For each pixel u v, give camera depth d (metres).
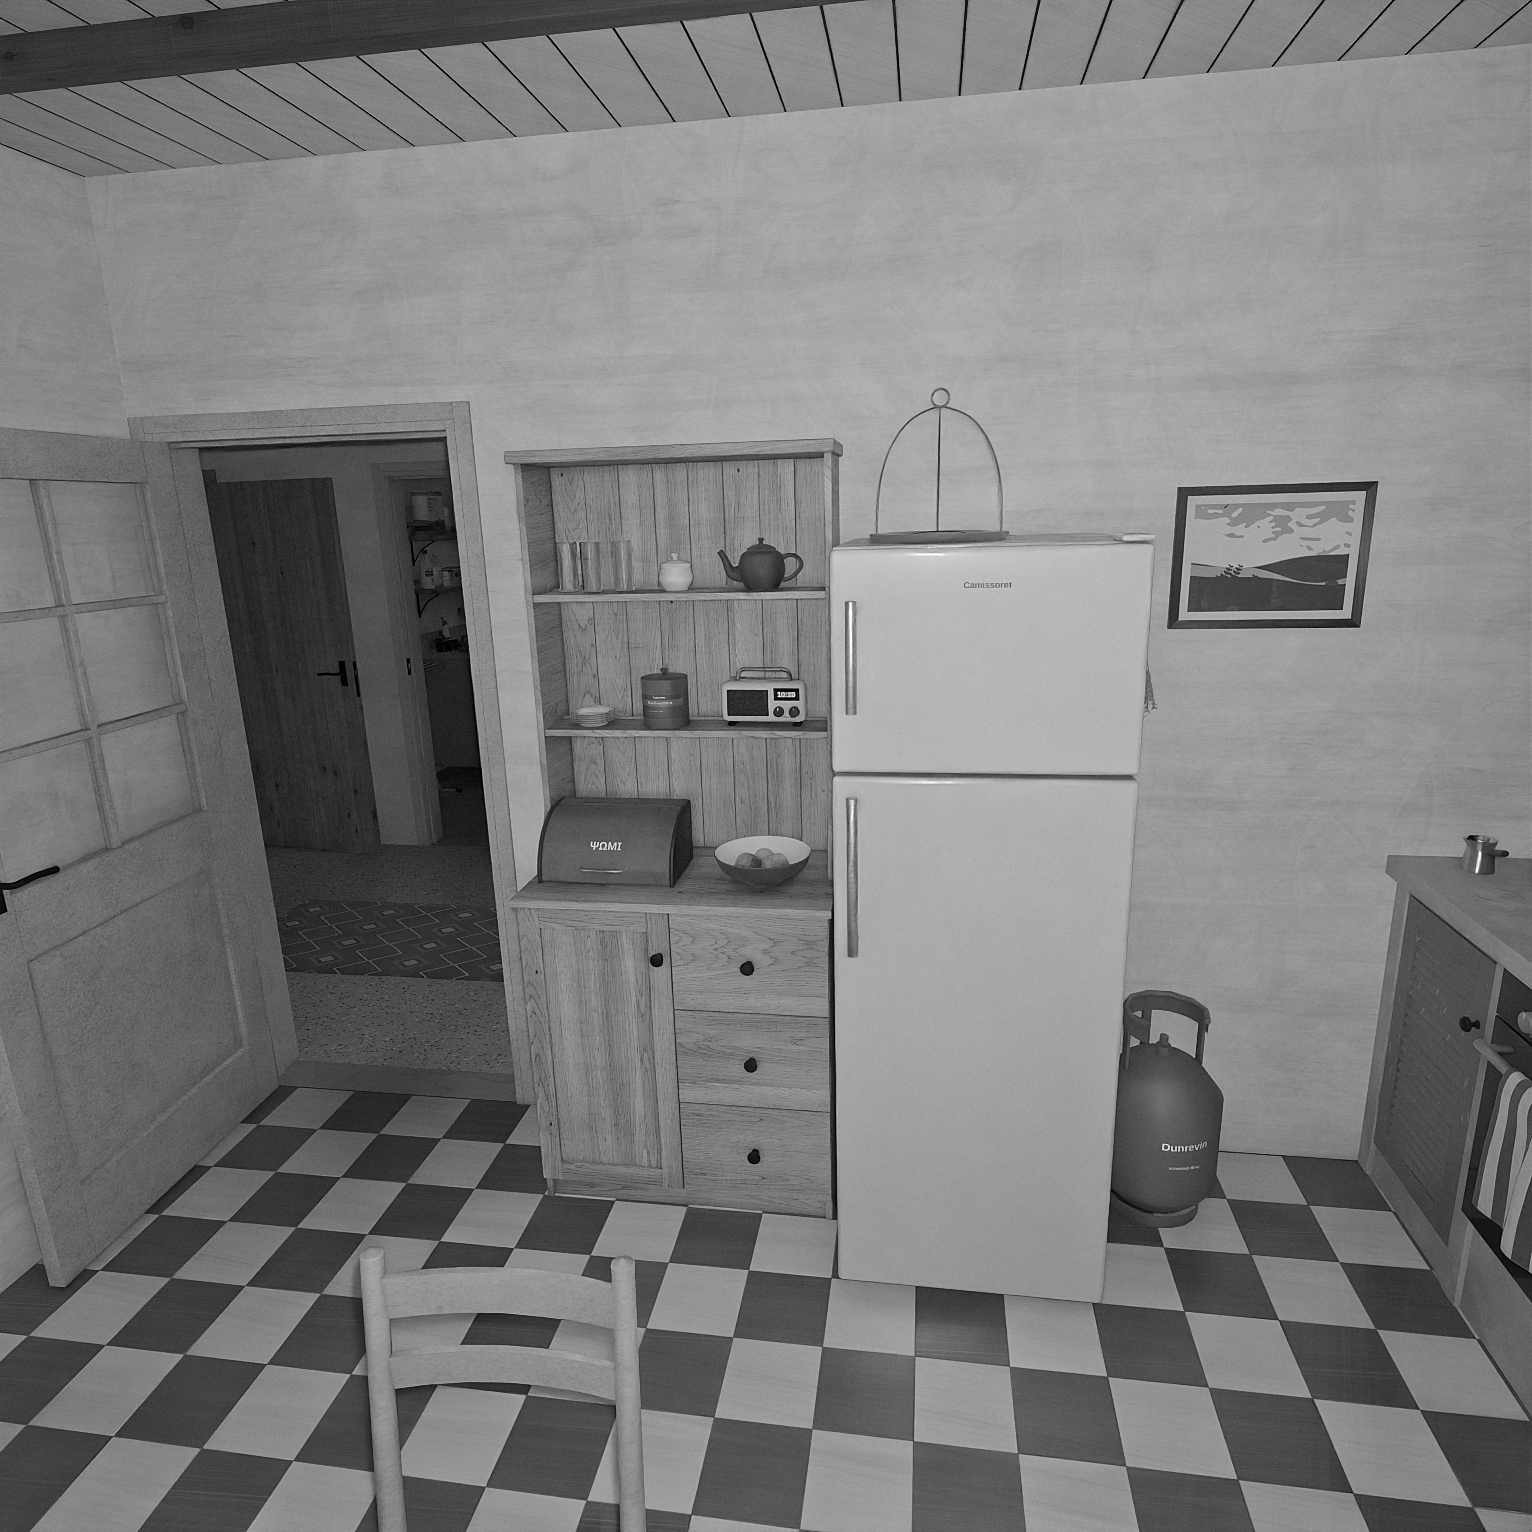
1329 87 2.107
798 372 2.419
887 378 2.391
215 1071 2.912
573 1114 2.570
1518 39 2.013
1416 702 2.392
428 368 2.557
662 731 2.500
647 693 2.501
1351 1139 2.702
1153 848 2.583
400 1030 3.554
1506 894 2.226
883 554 1.857
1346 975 2.589
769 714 2.495
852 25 1.878
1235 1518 1.770
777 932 2.338
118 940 2.540
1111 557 1.795
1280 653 2.412
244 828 3.098
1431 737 2.407
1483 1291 2.118
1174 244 2.226
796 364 2.415
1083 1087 2.070
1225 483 2.335
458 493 2.617
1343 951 2.574
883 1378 2.075
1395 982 2.512
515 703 2.757
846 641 1.851
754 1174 2.521
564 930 2.435
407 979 3.950
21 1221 2.428
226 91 2.086
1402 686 2.388
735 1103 2.476
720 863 2.408
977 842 1.970
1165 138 2.177
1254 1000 2.645
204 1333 2.240
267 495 5.040
